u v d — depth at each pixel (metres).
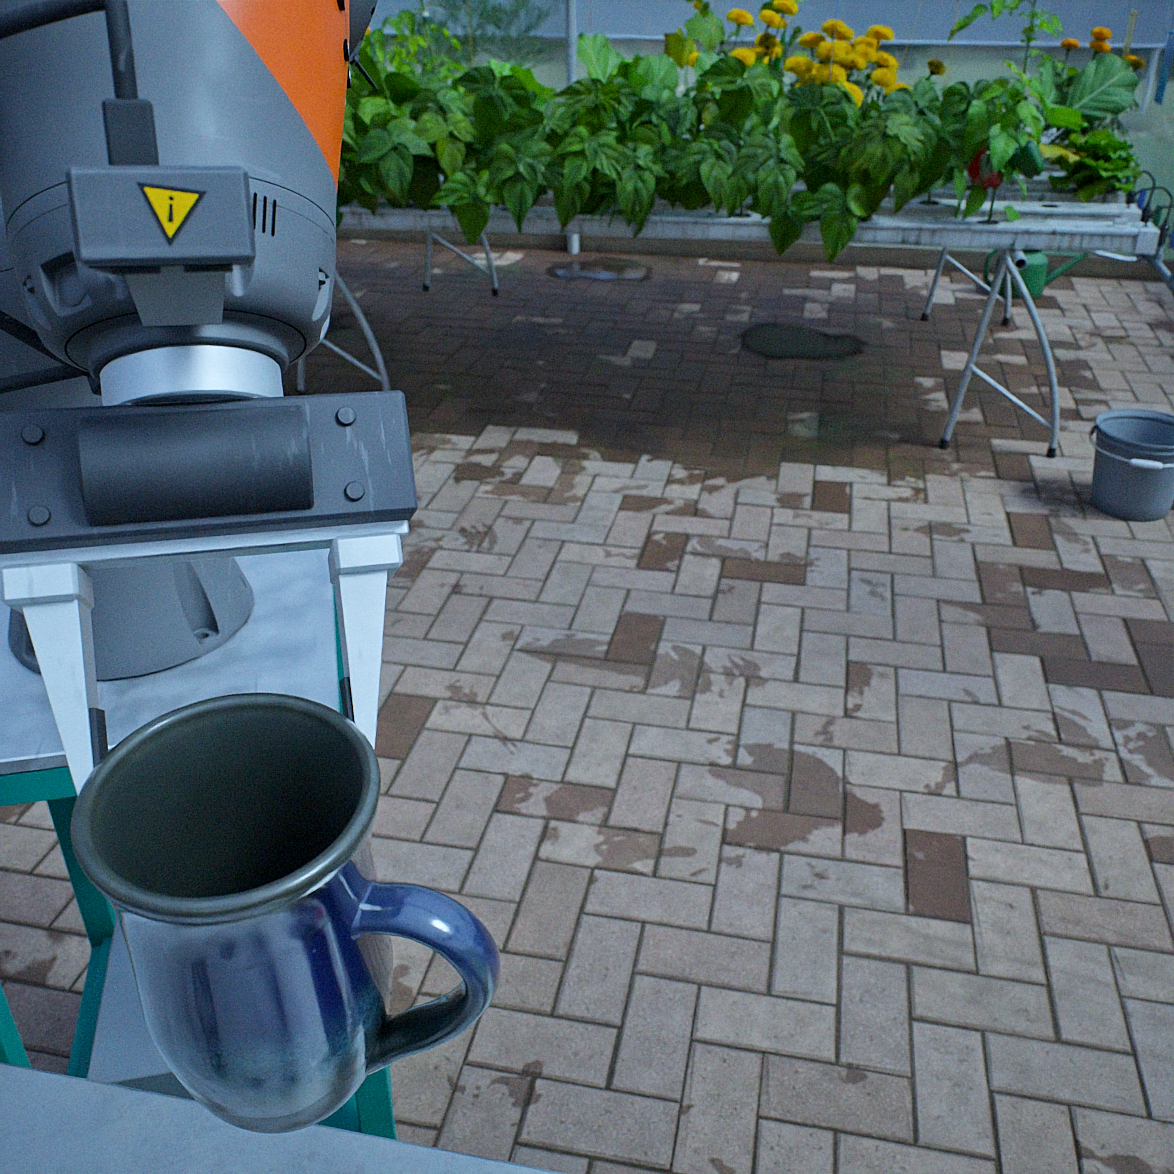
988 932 1.946
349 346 4.609
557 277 5.471
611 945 1.920
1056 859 2.095
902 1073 1.710
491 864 2.086
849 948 1.915
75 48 0.334
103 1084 0.727
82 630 0.353
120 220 0.277
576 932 1.948
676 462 3.622
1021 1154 1.596
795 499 3.390
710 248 5.760
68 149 0.337
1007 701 2.520
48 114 0.339
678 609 2.852
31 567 0.343
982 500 3.384
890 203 3.451
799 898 2.018
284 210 0.358
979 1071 1.713
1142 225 3.144
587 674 2.609
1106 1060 1.728
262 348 0.369
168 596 1.110
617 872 2.073
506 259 5.767
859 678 2.594
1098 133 3.513
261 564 1.303
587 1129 1.629
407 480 0.375
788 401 4.084
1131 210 3.313
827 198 3.131
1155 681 2.583
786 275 5.506
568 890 2.029
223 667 1.124
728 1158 1.591
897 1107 1.659
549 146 3.140
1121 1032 1.771
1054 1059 1.729
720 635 2.750
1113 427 3.359
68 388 1.000
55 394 0.992
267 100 0.355
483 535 3.193
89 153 0.336
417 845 2.129
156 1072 1.339
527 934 1.941
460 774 2.305
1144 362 4.440
